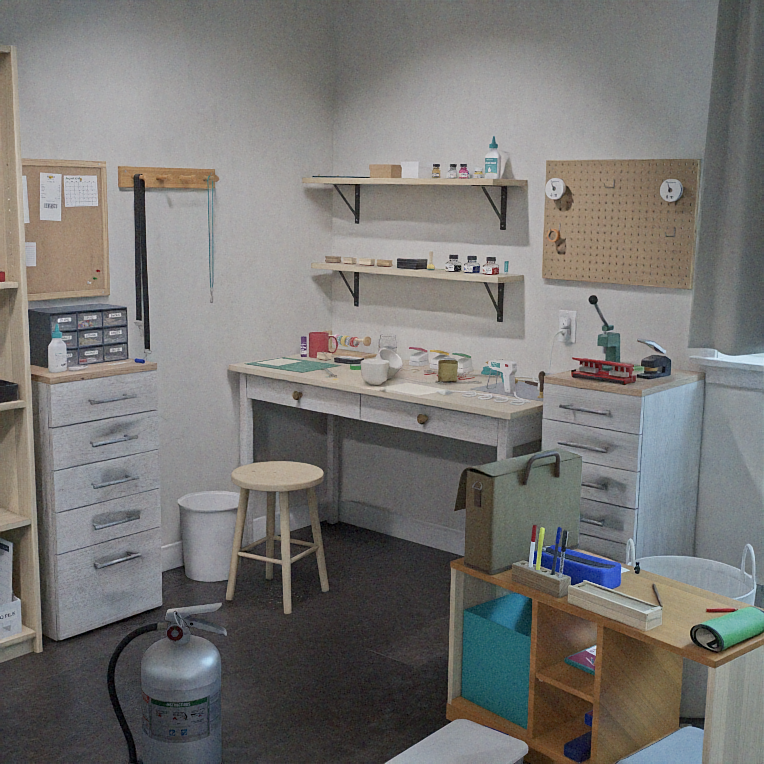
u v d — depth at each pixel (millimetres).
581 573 2687
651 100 3539
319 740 2831
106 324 3539
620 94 3608
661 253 3559
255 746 2795
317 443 4625
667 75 3493
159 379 3939
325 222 4494
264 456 4394
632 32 3553
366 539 4459
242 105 4075
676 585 2725
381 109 4280
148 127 3765
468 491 2792
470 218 4066
